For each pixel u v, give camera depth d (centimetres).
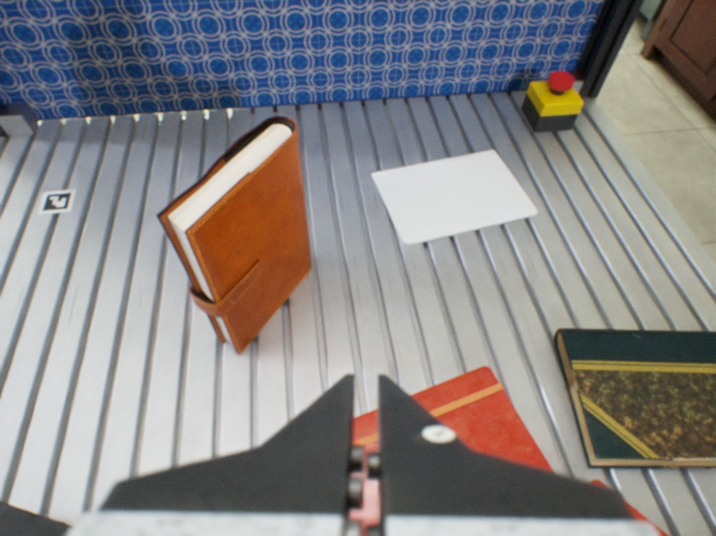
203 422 48.9
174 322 55.8
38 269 60.6
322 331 57.0
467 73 82.0
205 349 53.8
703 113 206.8
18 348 53.3
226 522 6.5
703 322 57.8
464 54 79.0
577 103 75.3
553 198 69.9
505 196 69.3
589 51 80.2
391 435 9.2
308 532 6.4
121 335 56.0
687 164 186.2
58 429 48.2
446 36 76.0
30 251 61.6
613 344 52.8
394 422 9.8
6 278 60.1
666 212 68.7
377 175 71.4
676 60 212.0
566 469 48.1
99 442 48.3
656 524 44.3
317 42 73.8
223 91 78.2
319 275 60.4
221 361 54.3
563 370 53.0
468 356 54.1
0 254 61.2
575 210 69.3
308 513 7.0
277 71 76.7
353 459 9.9
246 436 48.1
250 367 52.8
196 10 67.5
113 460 46.5
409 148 75.9
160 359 53.0
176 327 55.4
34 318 55.7
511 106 83.4
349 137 79.0
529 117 80.0
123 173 72.1
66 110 77.0
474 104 83.9
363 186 70.4
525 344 55.3
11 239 62.7
